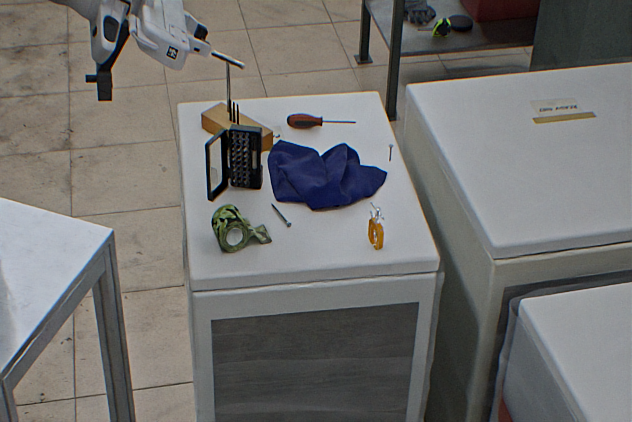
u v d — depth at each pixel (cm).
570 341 151.1
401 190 180.4
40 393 265.4
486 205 176.6
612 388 143.9
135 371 272.2
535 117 199.1
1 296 158.1
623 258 176.0
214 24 426.1
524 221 173.3
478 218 174.4
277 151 188.4
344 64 402.2
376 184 179.5
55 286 160.1
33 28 420.1
